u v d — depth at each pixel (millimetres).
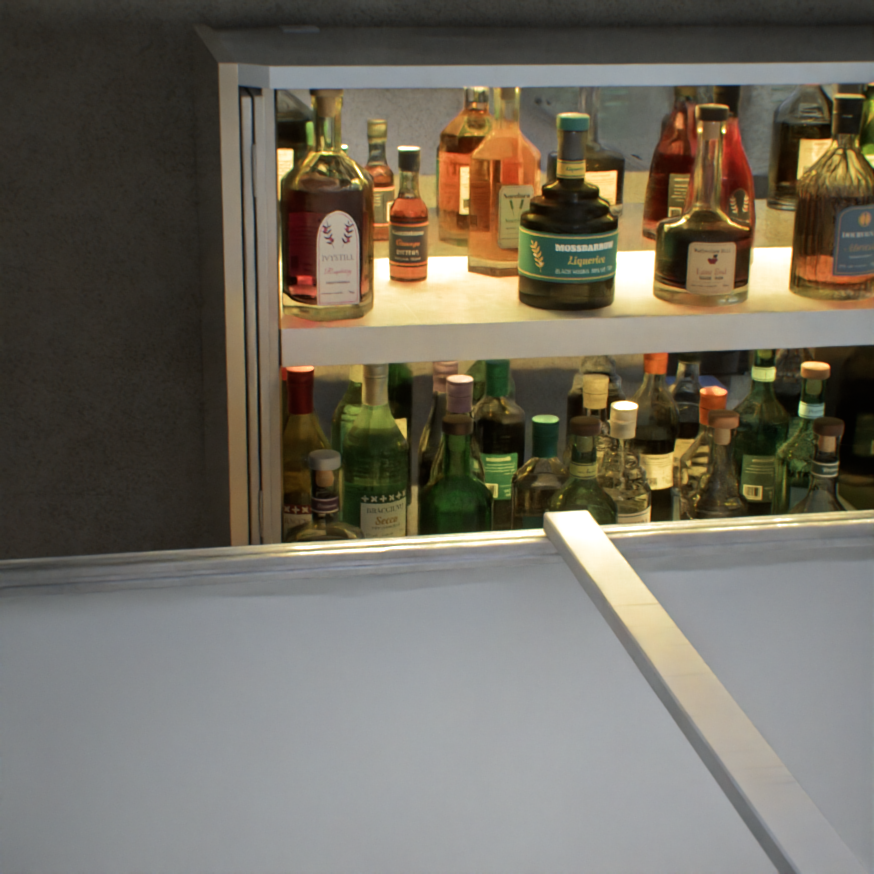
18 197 2018
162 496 2167
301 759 1387
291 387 2044
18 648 1311
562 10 2070
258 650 1350
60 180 2021
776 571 1416
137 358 2105
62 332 2078
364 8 2025
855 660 1457
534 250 1858
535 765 1430
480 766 1421
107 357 2098
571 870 1469
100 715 1341
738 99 2035
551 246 1844
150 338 2101
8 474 2120
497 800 1434
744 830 1490
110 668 1331
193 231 2069
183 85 2014
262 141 1655
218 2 1992
